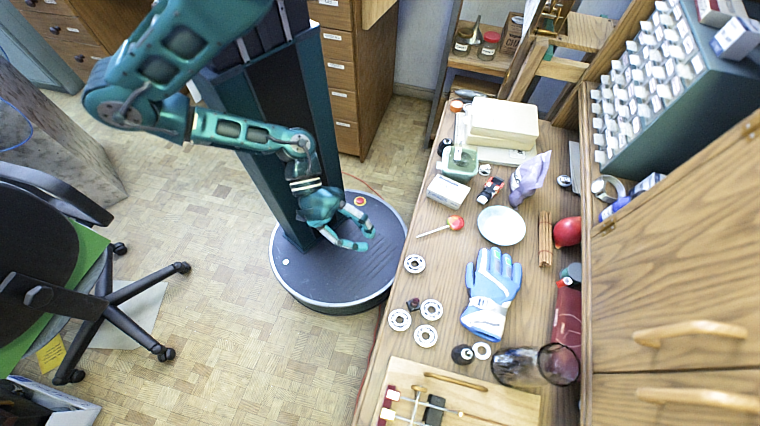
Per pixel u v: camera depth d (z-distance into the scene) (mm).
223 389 1194
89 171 1362
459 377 631
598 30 895
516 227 817
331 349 1284
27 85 1263
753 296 287
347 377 1237
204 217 1548
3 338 669
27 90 1231
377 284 1173
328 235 663
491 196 836
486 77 1784
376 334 1321
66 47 1437
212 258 1448
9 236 628
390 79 1836
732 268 316
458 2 1091
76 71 1584
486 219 828
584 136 750
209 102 615
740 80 448
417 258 761
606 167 671
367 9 1048
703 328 294
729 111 493
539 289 747
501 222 826
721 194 351
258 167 737
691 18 515
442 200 833
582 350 530
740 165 336
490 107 915
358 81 1260
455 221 812
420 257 758
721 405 261
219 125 534
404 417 592
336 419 1165
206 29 365
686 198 401
